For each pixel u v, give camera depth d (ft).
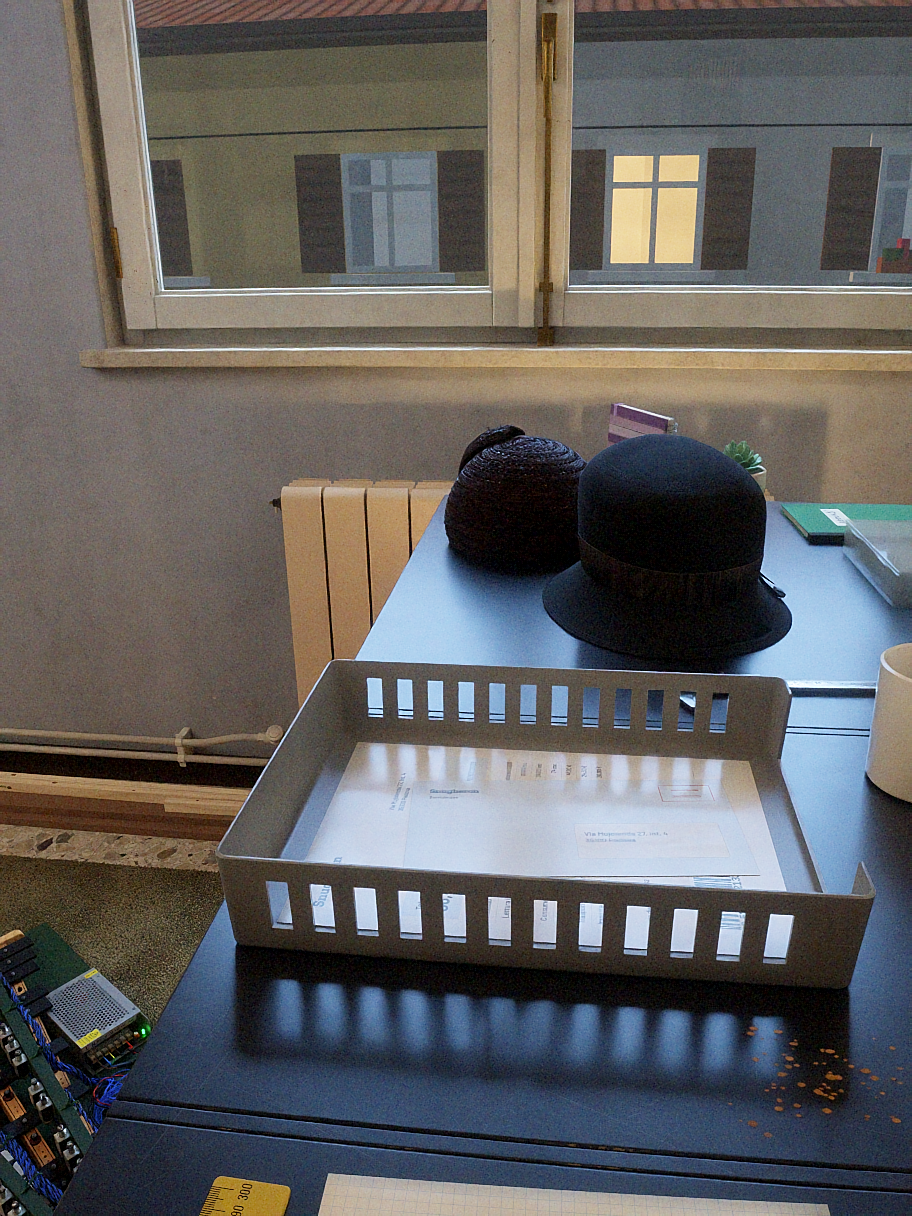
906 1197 1.257
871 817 2.100
